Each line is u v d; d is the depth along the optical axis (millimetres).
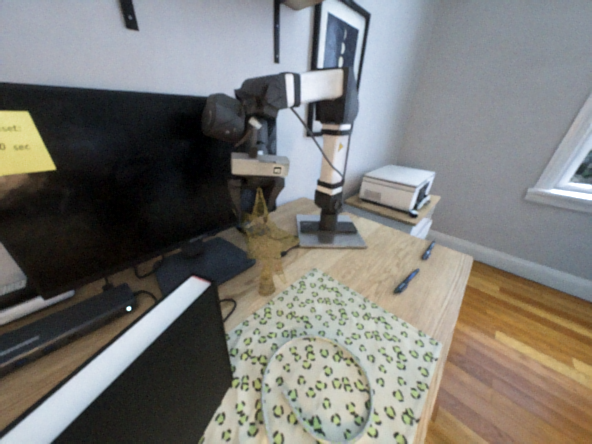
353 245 647
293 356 357
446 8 1472
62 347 363
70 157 311
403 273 553
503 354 1089
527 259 1581
